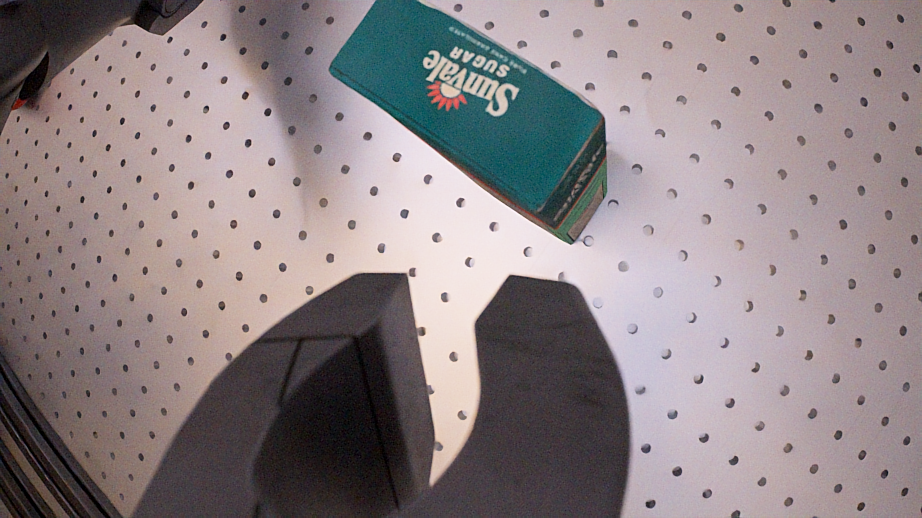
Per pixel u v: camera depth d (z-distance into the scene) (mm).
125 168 446
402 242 383
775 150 328
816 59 321
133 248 440
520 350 107
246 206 413
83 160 461
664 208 344
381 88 202
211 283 418
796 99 324
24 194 483
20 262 481
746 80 333
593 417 89
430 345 376
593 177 247
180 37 439
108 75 459
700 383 334
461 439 369
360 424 123
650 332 343
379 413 128
